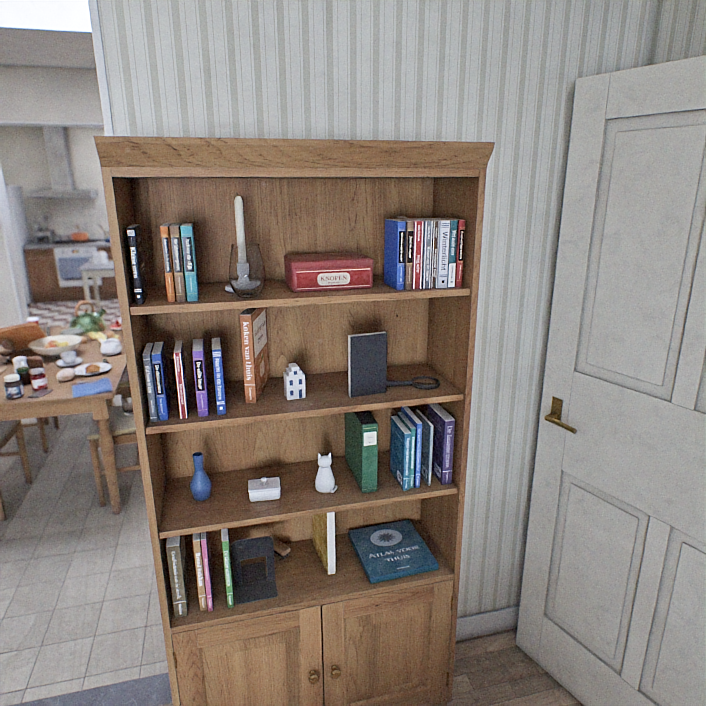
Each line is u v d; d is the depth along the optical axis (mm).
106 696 1994
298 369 1490
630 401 1601
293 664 1663
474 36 1566
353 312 1690
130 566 2670
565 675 1997
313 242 1596
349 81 1516
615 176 1537
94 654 2172
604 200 1583
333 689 1726
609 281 1604
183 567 1542
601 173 1578
